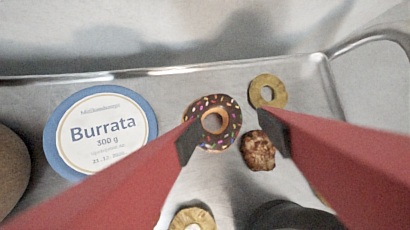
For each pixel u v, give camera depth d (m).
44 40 0.263
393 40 0.229
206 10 0.250
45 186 0.210
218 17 0.269
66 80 0.234
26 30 0.242
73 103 0.155
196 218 0.224
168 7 0.233
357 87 0.420
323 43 0.445
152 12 0.237
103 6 0.217
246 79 0.282
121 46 0.301
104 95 0.160
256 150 0.241
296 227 0.148
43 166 0.213
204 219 0.225
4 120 0.216
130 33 0.271
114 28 0.255
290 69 0.301
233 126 0.223
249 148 0.241
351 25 0.384
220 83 0.273
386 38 0.234
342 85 0.452
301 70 0.304
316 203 0.261
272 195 0.252
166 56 0.360
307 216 0.141
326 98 0.301
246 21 0.292
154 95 0.251
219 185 0.242
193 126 0.057
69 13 0.221
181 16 0.253
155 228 0.219
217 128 0.258
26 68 0.330
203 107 0.223
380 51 0.375
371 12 0.353
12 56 0.292
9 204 0.180
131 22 0.249
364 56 0.400
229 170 0.249
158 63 0.385
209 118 0.259
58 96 0.230
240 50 0.393
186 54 0.367
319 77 0.307
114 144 0.154
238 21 0.288
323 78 0.308
